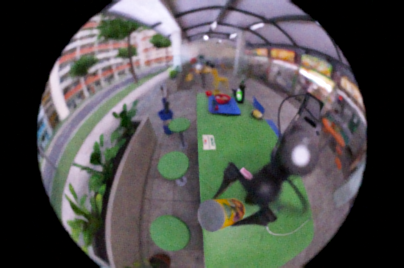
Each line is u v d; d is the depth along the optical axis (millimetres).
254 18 1694
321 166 1074
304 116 139
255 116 834
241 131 715
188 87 3825
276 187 96
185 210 919
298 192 87
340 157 1009
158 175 1220
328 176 848
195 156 1451
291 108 2882
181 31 3224
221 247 230
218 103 1028
